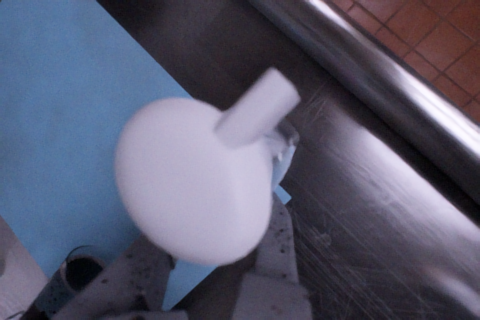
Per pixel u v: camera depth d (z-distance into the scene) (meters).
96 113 0.248
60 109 0.258
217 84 0.217
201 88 0.220
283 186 0.207
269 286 0.057
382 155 0.188
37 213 0.273
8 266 0.288
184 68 0.223
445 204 0.179
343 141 0.194
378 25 0.967
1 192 0.284
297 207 0.205
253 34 0.207
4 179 0.282
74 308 0.058
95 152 0.250
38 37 0.261
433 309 0.184
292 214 0.206
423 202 0.182
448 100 0.146
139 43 0.233
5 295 0.291
